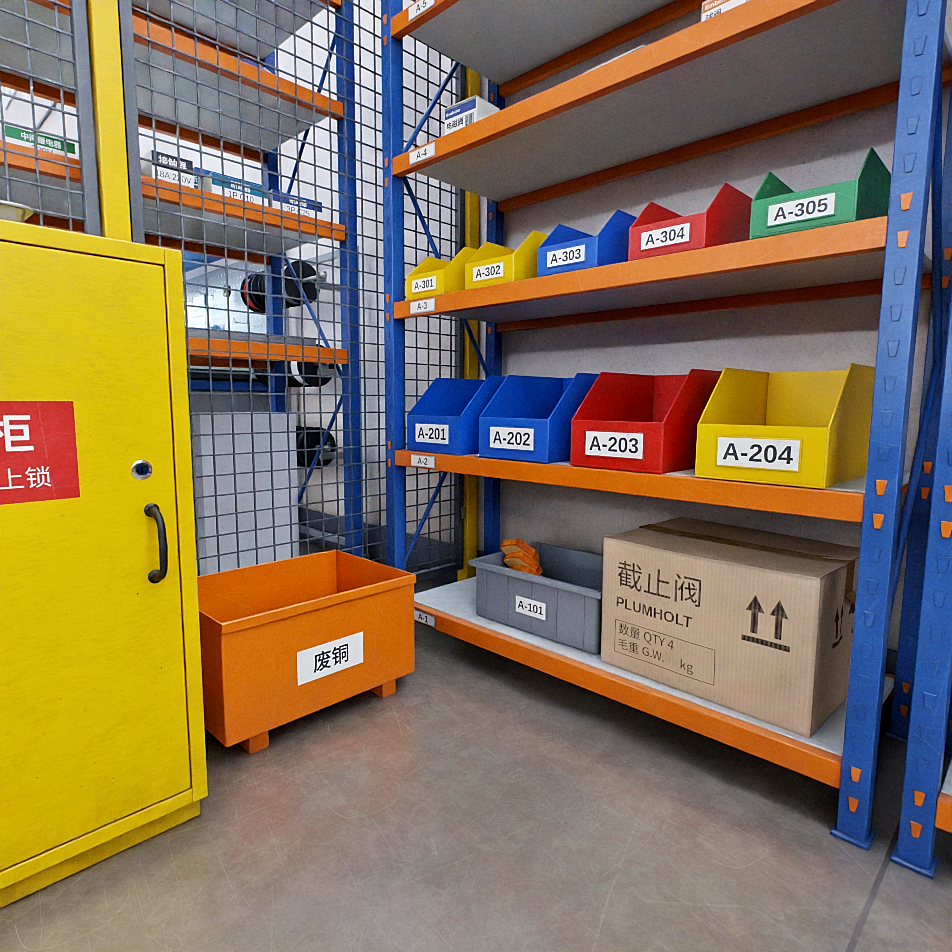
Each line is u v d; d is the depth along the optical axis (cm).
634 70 110.3
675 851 92.7
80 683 84.2
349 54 174.4
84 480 82.4
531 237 138.5
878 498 89.0
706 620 113.7
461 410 178.8
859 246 88.3
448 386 174.3
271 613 116.1
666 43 105.8
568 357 182.2
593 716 132.5
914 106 82.4
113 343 83.5
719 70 113.4
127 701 88.8
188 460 92.0
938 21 79.9
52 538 80.4
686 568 116.0
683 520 147.5
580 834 96.3
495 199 186.4
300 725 128.1
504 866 89.5
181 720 94.7
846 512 92.2
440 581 230.2
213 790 106.6
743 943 77.0
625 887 85.8
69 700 83.5
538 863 90.2
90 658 84.9
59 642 82.0
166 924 79.3
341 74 174.2
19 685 79.2
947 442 82.8
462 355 203.0
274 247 198.6
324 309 271.9
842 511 92.6
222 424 175.7
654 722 130.1
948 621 84.3
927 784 87.6
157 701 91.9
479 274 141.6
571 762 115.5
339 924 79.4
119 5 124.6
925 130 81.8
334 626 127.5
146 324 86.2
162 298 87.4
